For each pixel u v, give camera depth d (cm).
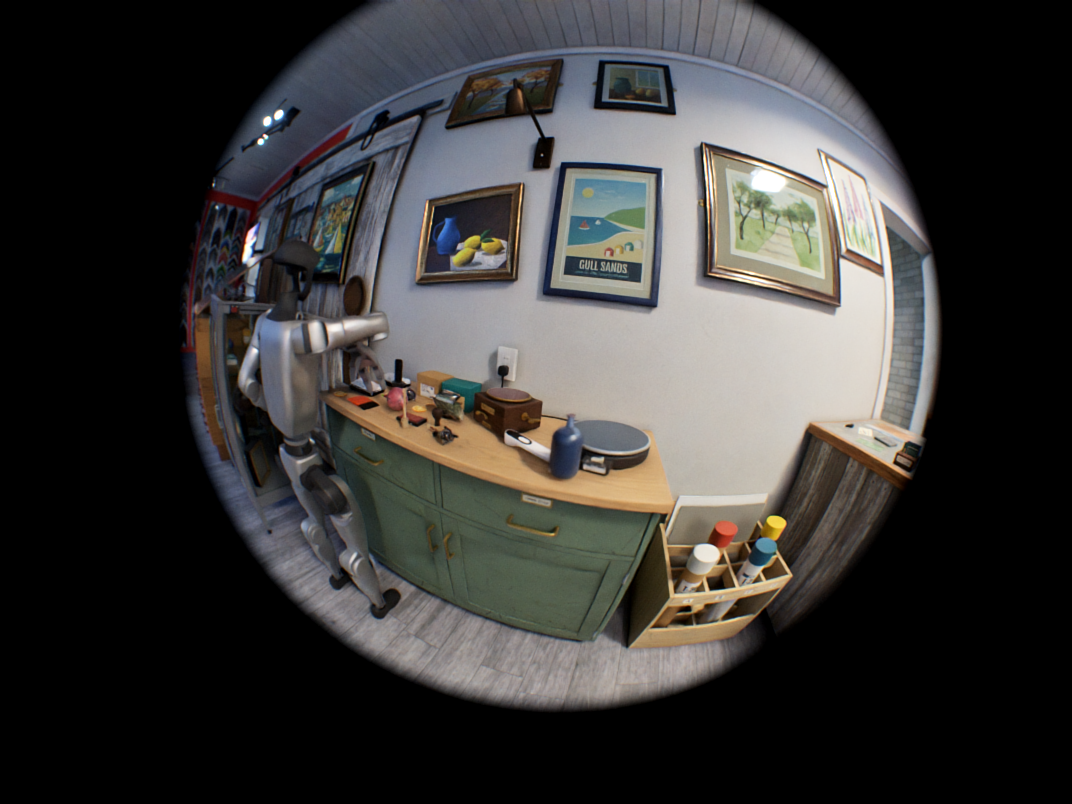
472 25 72.4
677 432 88.4
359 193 112.7
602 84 90.3
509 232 98.8
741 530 73.3
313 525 47.4
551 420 90.7
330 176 128.2
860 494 32.3
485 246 101.6
